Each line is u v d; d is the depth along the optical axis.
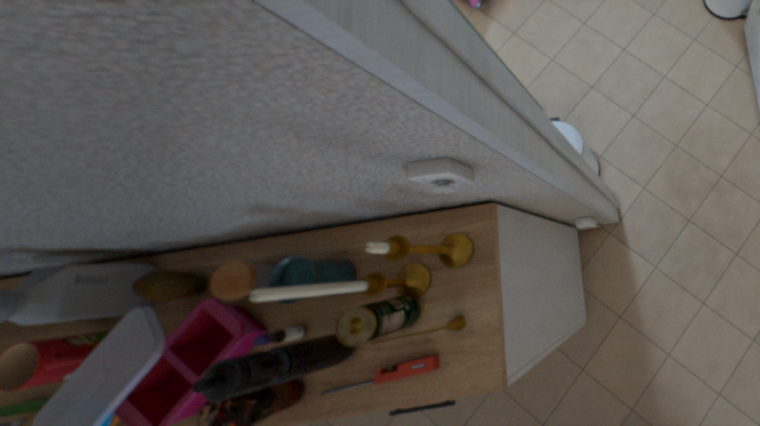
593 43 1.817
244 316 0.720
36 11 0.192
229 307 0.683
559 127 1.318
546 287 1.039
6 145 0.305
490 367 0.716
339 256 0.760
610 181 1.663
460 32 0.388
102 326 0.726
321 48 0.257
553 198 0.893
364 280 0.632
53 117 0.280
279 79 0.283
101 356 0.577
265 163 0.429
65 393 0.568
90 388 0.561
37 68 0.230
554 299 1.091
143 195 0.461
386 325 0.641
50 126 0.290
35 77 0.237
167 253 0.803
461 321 0.722
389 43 0.287
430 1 0.338
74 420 0.548
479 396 1.465
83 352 0.647
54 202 0.436
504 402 1.461
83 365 0.579
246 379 0.527
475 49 0.418
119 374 0.558
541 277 1.011
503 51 1.805
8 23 0.195
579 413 1.455
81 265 0.645
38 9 0.191
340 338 0.610
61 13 0.195
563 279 1.214
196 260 0.756
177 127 0.324
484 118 0.437
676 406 1.463
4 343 0.717
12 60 0.220
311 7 0.221
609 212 1.368
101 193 0.434
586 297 1.552
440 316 0.736
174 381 0.702
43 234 0.543
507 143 0.496
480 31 1.828
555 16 1.850
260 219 0.658
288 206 0.609
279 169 0.453
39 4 0.188
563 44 1.815
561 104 1.745
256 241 0.766
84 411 0.550
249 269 0.661
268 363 0.559
